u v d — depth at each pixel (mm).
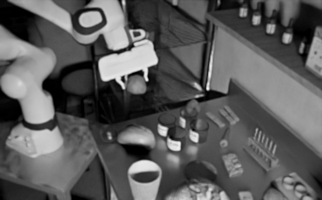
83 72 2304
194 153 1297
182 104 2188
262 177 1210
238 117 1494
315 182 1201
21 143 1356
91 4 1129
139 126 1297
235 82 1561
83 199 2205
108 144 1319
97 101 2078
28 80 1120
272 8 1260
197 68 1898
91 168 2429
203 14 1717
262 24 1220
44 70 1199
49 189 1228
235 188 1164
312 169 1222
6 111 2224
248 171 1231
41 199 2192
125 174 1196
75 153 1349
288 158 1295
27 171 1262
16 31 1972
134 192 1065
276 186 1173
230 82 1623
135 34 1157
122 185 1155
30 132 1298
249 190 1159
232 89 1587
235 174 1202
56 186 1209
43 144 1322
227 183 1181
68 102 2834
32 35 2097
